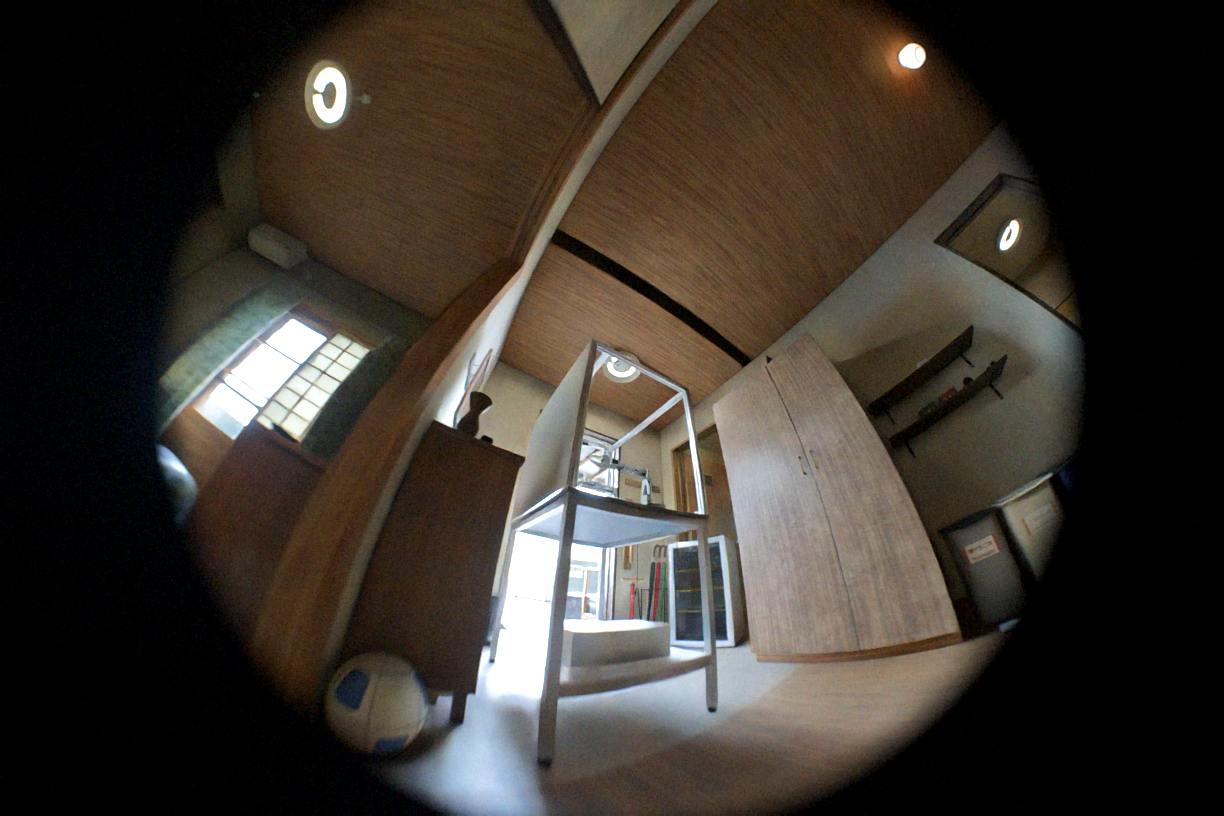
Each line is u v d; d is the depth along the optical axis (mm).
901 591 469
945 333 877
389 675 209
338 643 230
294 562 208
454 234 1626
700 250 1735
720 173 1309
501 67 808
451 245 1690
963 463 632
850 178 1118
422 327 2103
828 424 1114
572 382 1244
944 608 303
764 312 2069
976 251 1072
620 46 403
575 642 522
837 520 859
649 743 303
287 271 1277
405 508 575
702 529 933
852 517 803
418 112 911
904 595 451
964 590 377
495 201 1475
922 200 1016
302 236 1323
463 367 1035
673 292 2011
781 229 1523
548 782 157
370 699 146
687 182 1382
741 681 607
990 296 607
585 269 1896
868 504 765
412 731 150
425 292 1990
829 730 194
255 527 212
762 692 481
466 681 361
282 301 1098
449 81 810
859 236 1409
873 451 842
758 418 1574
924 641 304
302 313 1372
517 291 1587
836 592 685
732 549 1766
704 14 560
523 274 1451
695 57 780
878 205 1186
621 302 2103
